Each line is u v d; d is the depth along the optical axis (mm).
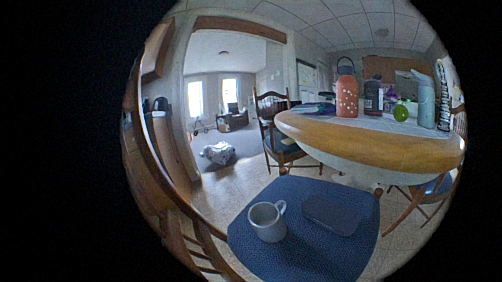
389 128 165
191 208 113
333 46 2376
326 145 150
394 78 1596
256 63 3854
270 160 1525
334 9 884
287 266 96
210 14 495
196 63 2131
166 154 413
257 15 1020
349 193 315
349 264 73
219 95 3971
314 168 1282
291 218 245
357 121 236
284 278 60
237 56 2806
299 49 1942
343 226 174
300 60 2088
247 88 4979
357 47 2138
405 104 411
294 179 432
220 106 3510
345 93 267
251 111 5372
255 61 3615
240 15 839
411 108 378
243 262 91
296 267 93
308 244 158
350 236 155
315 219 218
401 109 188
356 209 238
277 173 1219
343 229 166
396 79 1725
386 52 1629
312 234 187
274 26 1341
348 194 311
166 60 370
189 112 3077
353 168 197
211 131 3617
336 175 995
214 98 3841
